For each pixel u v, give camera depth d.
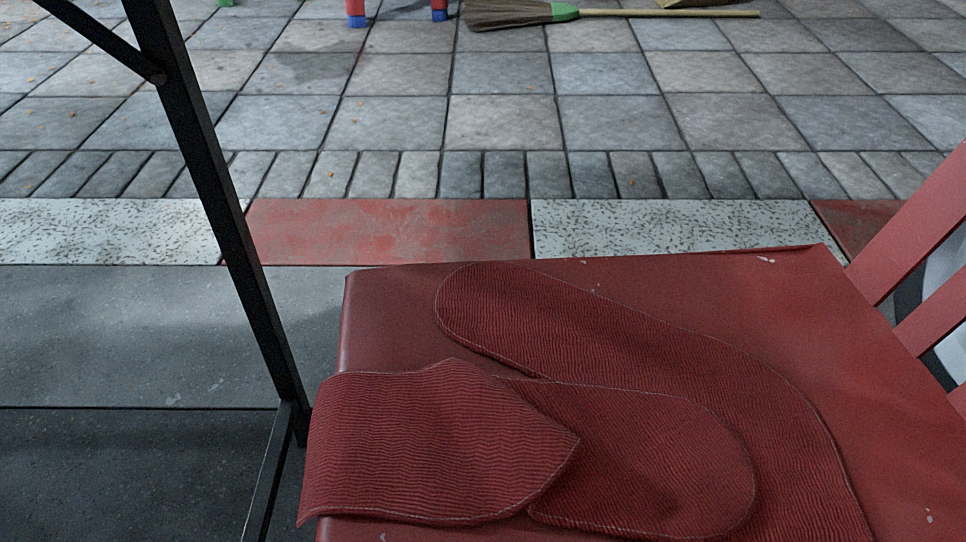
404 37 1.969
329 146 1.447
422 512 0.316
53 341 0.976
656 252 1.136
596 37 1.964
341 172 1.357
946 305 0.390
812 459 0.347
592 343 0.409
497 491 0.323
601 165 1.374
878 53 1.852
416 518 0.314
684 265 0.479
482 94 1.660
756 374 0.393
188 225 1.207
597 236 1.173
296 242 1.164
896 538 0.317
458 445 0.344
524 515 0.320
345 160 1.396
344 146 1.447
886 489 0.338
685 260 0.484
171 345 0.968
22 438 0.840
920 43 1.910
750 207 1.243
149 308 1.031
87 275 1.096
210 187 0.535
